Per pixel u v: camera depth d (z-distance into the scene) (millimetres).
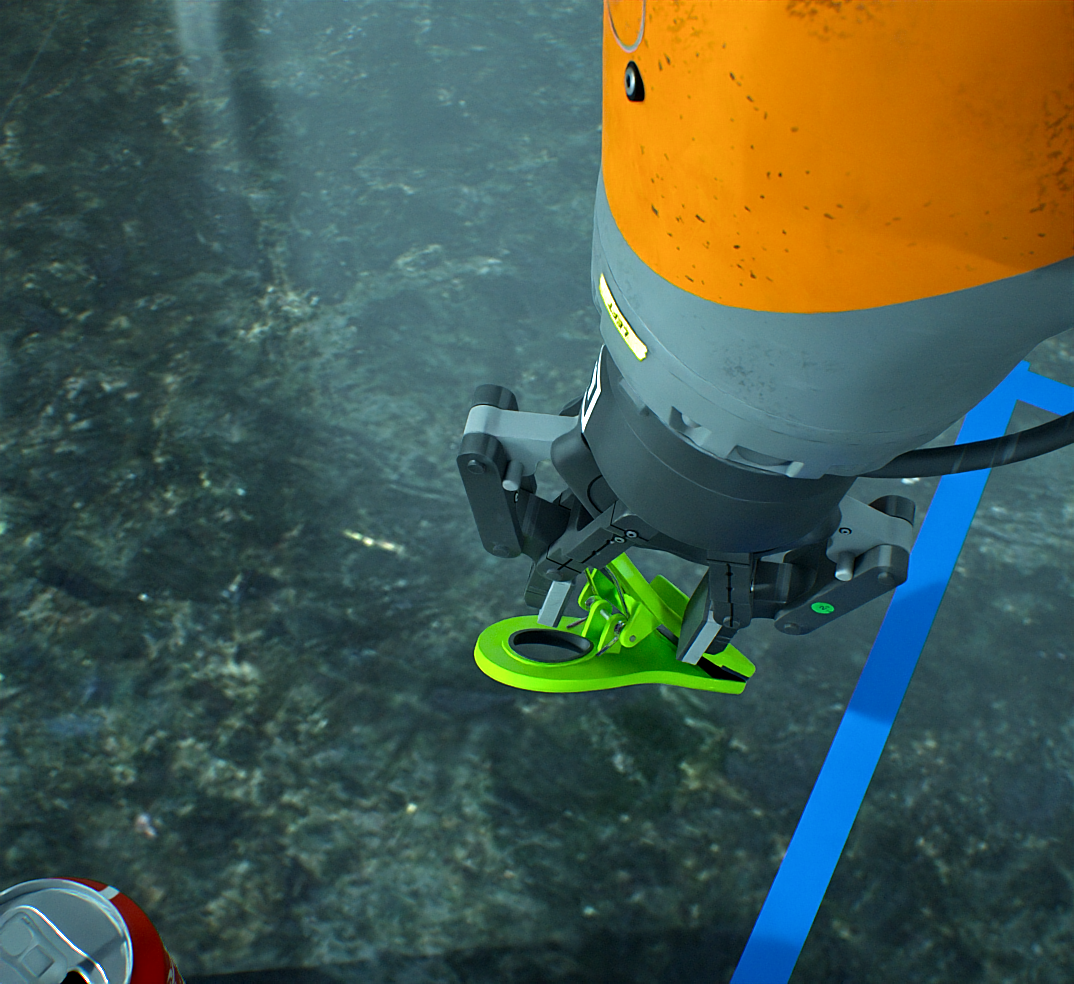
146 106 807
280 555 644
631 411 388
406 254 745
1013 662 617
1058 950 546
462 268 739
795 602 487
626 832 574
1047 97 226
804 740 596
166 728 596
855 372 306
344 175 776
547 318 721
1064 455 678
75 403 690
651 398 355
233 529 651
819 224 262
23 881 558
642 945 548
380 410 689
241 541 648
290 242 749
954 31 219
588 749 594
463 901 557
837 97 234
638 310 334
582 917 554
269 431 681
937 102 229
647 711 603
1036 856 568
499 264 741
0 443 676
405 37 841
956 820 577
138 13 854
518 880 562
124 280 734
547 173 778
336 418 686
